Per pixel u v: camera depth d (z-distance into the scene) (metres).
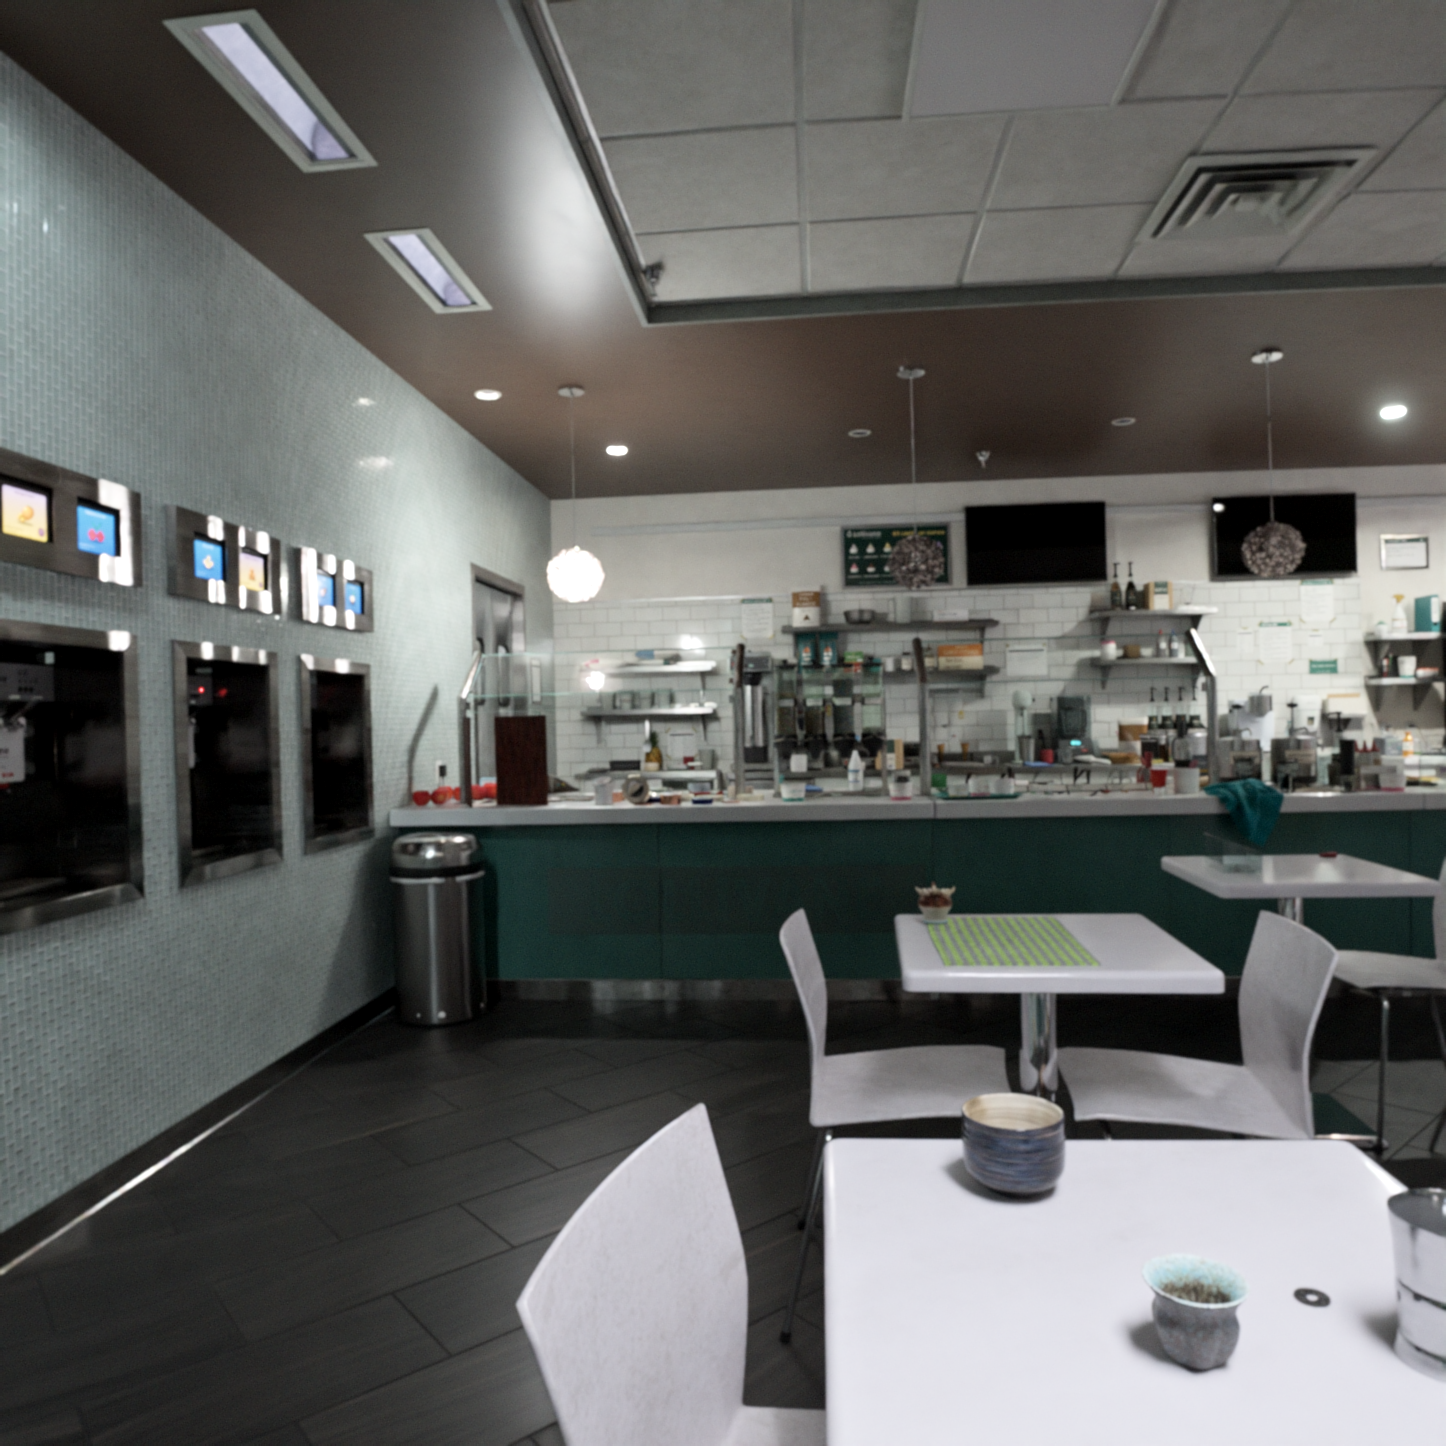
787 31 2.552
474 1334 2.086
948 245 3.765
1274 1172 1.040
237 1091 3.349
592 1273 0.936
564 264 3.705
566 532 7.619
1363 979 2.918
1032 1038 2.149
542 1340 0.811
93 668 2.841
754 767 6.956
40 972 2.507
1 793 2.749
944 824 4.487
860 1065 2.374
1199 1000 4.383
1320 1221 0.935
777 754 4.990
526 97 2.694
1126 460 6.791
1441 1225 0.755
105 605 2.780
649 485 7.228
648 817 4.502
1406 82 2.773
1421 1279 0.708
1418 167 3.225
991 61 2.656
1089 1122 3.107
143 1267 2.362
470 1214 2.618
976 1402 0.702
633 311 4.152
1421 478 7.029
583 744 7.620
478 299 3.981
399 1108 3.366
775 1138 3.060
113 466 2.820
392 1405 1.863
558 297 3.994
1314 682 7.113
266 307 3.647
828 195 3.384
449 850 4.298
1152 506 7.178
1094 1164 1.076
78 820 2.851
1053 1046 2.149
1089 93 2.801
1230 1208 0.968
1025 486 7.294
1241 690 7.162
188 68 2.513
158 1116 2.944
